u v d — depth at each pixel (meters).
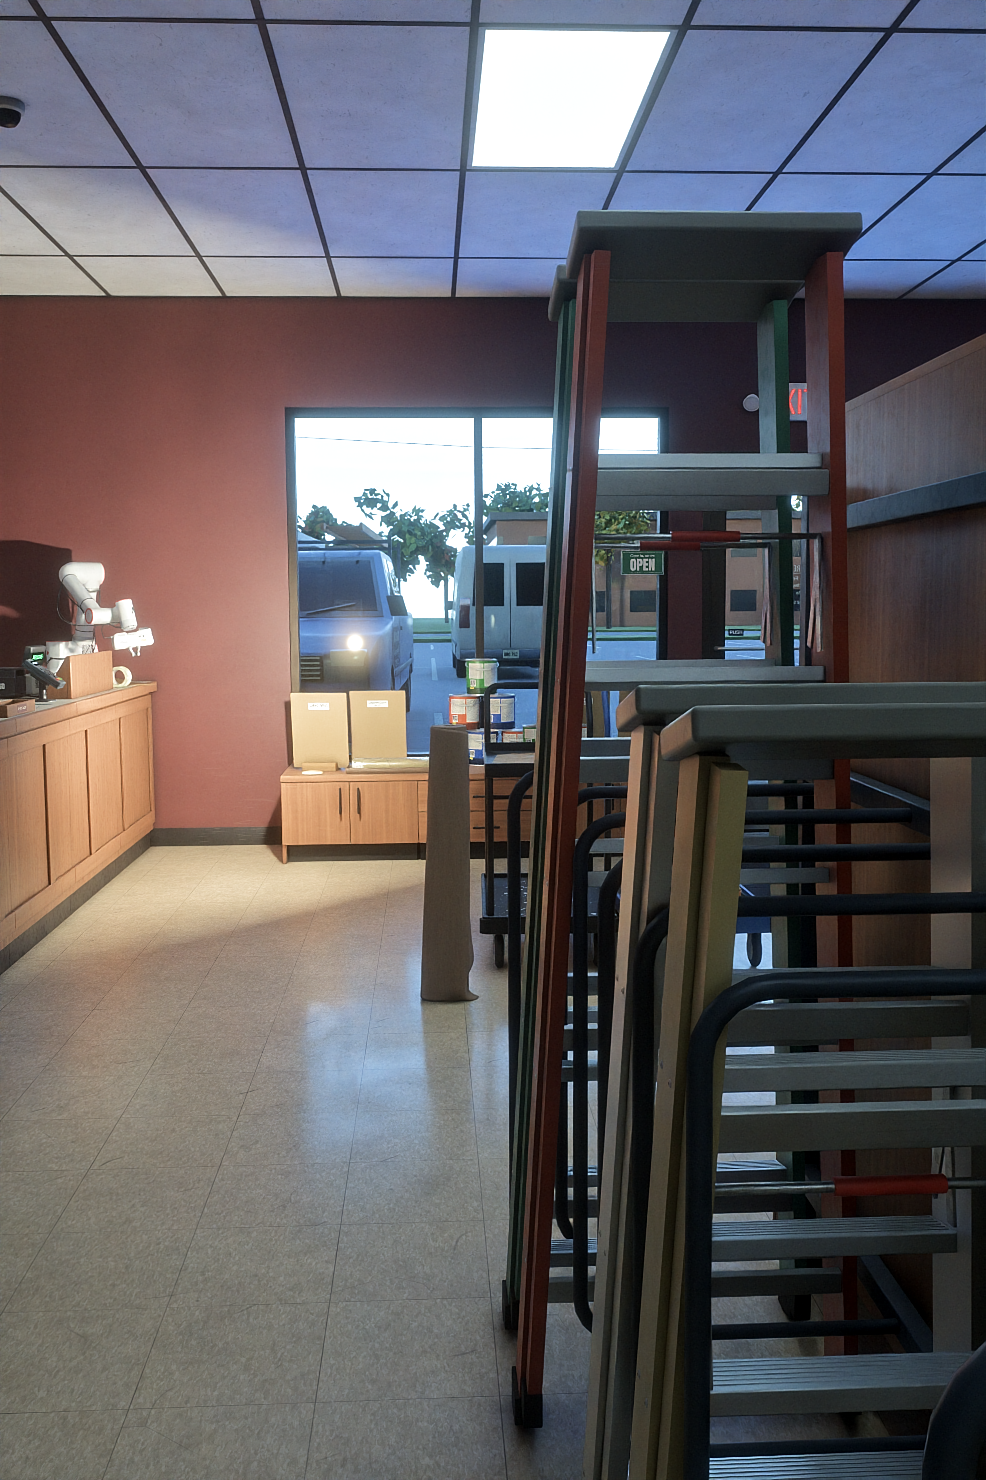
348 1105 3.353
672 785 1.278
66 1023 4.037
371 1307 2.381
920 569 1.905
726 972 1.026
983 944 1.319
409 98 4.180
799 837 2.388
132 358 6.812
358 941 5.009
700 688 1.260
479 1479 1.909
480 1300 2.403
